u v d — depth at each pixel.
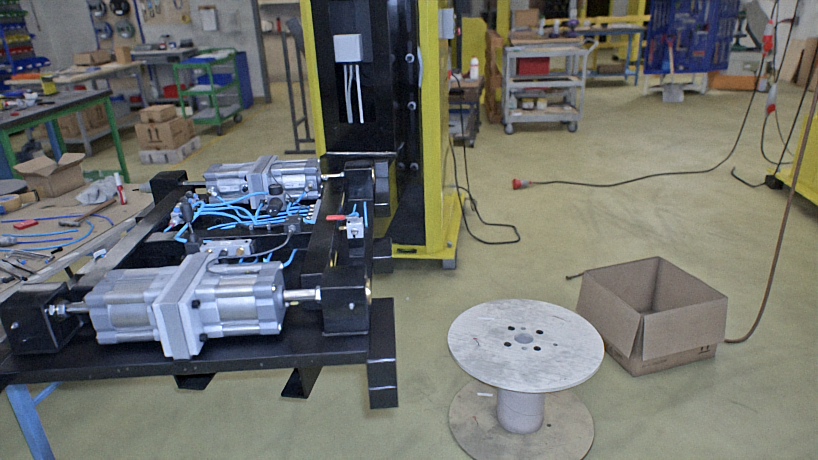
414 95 2.846
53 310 1.088
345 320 1.091
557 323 2.105
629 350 2.335
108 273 1.125
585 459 1.991
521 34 7.480
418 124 2.904
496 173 5.019
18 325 1.066
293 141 6.428
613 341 2.433
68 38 8.580
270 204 1.578
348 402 2.322
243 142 6.490
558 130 6.350
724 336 2.409
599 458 1.993
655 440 2.058
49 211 2.537
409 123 2.910
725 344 2.569
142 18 8.373
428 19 2.756
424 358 2.573
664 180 4.650
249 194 1.641
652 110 7.074
